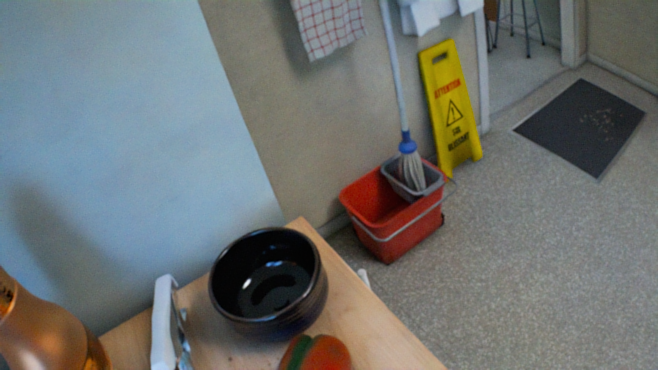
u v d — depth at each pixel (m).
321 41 1.222
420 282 1.490
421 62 1.572
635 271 1.207
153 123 0.410
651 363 0.927
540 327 1.210
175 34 0.378
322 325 0.426
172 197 0.463
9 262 0.365
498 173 1.809
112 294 0.472
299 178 1.552
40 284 0.403
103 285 0.459
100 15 0.324
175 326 0.400
